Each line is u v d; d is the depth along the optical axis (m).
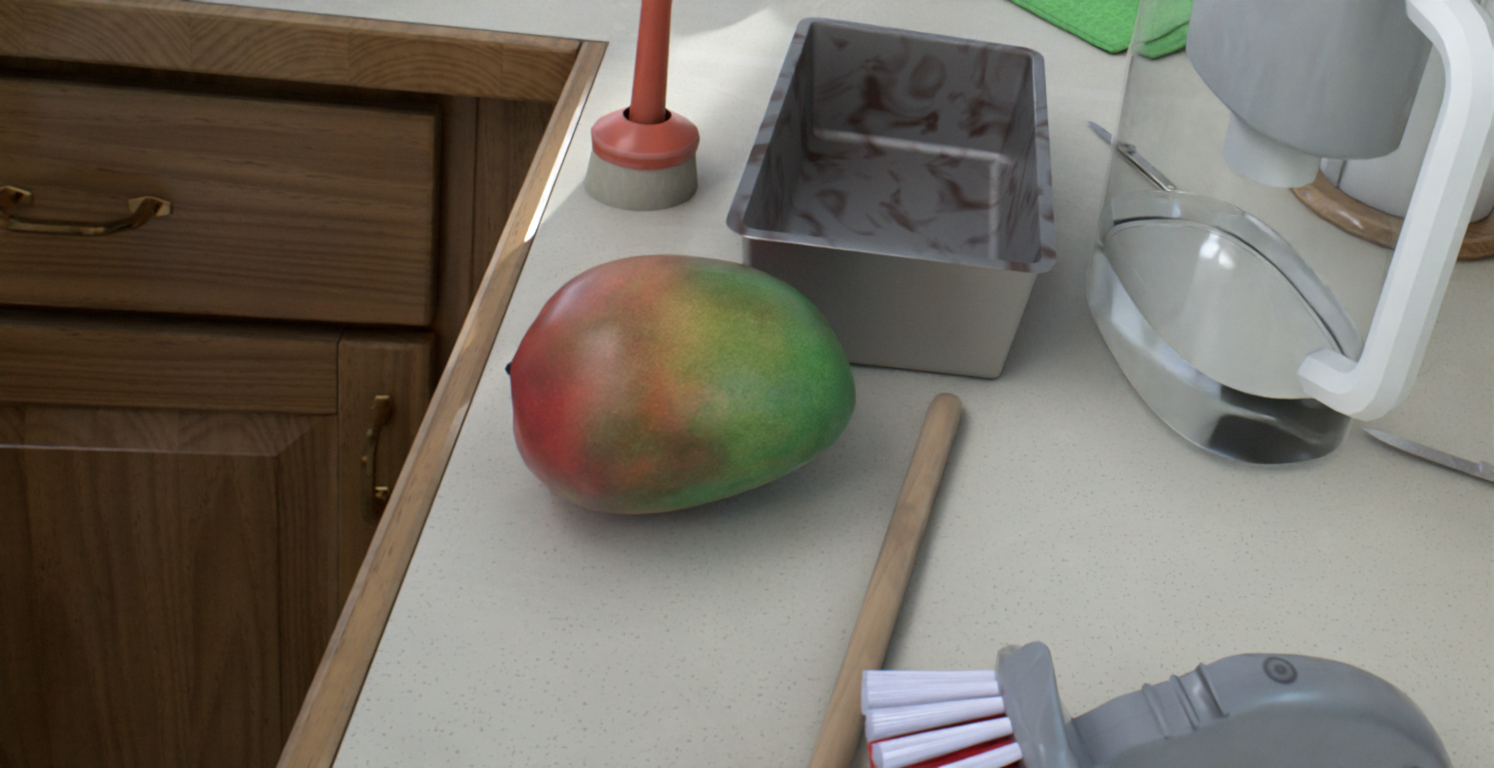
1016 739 0.372
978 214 0.769
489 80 0.864
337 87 0.895
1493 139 0.503
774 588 0.500
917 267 0.601
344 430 0.962
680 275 0.516
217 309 0.914
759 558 0.512
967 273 0.604
